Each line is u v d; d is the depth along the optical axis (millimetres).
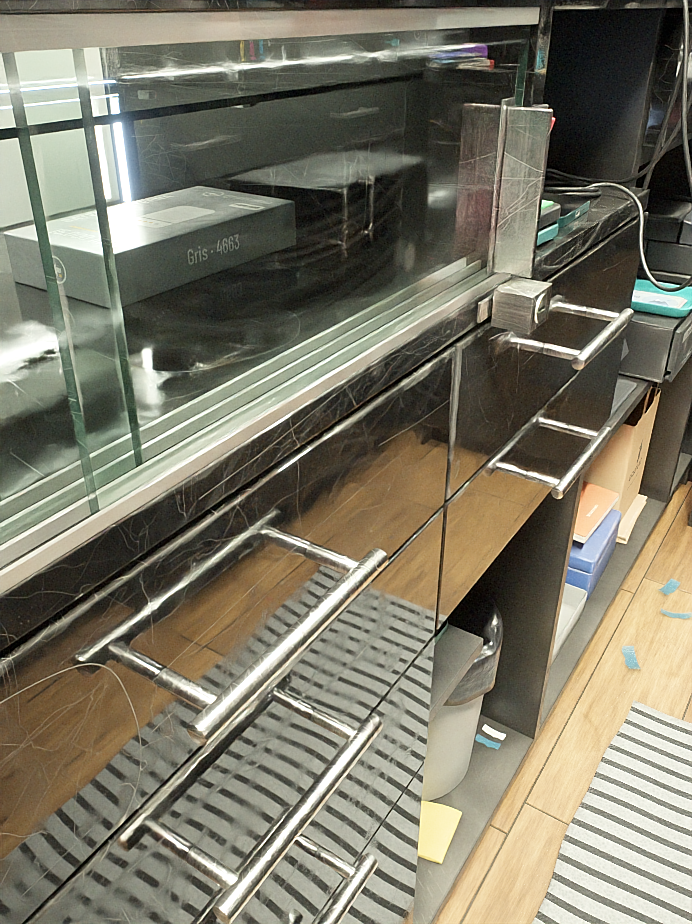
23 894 270
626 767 1157
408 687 544
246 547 326
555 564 962
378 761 534
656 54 686
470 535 565
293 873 464
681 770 1153
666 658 1358
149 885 336
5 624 232
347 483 385
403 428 422
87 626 260
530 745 1100
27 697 246
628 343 1177
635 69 692
